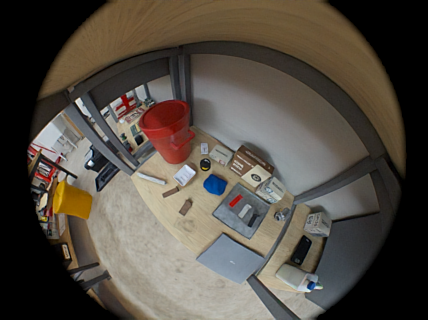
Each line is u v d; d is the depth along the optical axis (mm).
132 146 675
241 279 246
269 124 436
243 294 238
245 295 228
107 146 309
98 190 504
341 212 265
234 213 504
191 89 594
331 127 207
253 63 272
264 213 506
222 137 748
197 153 699
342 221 236
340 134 183
